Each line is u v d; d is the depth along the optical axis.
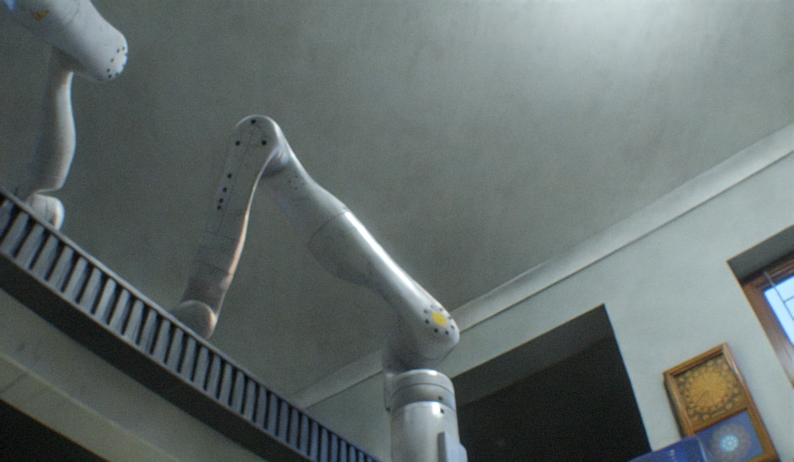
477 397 2.992
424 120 2.358
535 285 2.865
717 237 2.375
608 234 2.710
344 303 2.994
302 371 3.333
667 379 2.119
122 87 2.247
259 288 2.928
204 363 0.461
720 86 2.242
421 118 2.353
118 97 2.274
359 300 2.981
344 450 0.550
